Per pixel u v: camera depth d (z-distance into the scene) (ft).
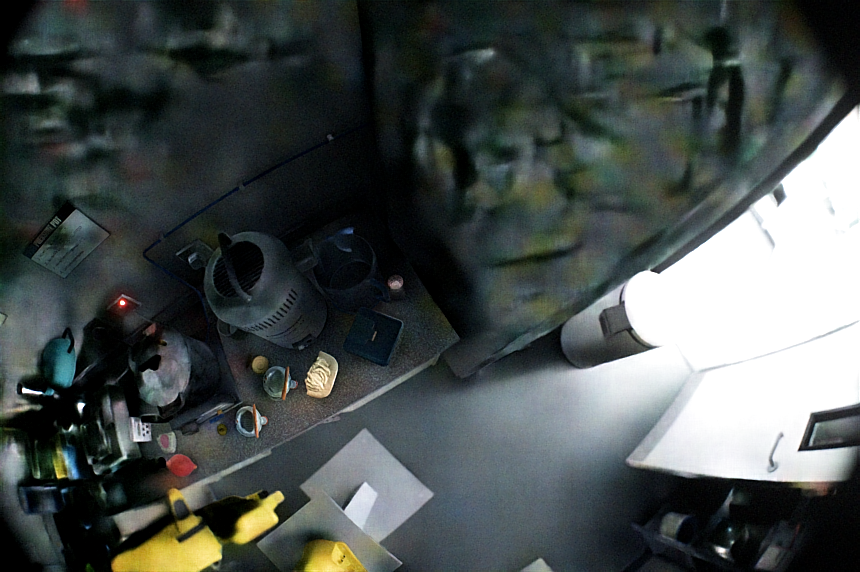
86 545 1.519
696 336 5.529
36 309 1.383
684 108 0.463
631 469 4.554
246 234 1.885
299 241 3.137
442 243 2.507
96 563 1.439
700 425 3.582
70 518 1.550
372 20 1.418
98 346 2.285
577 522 4.244
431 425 5.104
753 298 5.833
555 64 0.719
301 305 2.167
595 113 0.709
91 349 2.227
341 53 1.713
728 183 0.453
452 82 1.211
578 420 5.034
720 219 3.401
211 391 2.391
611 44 0.526
